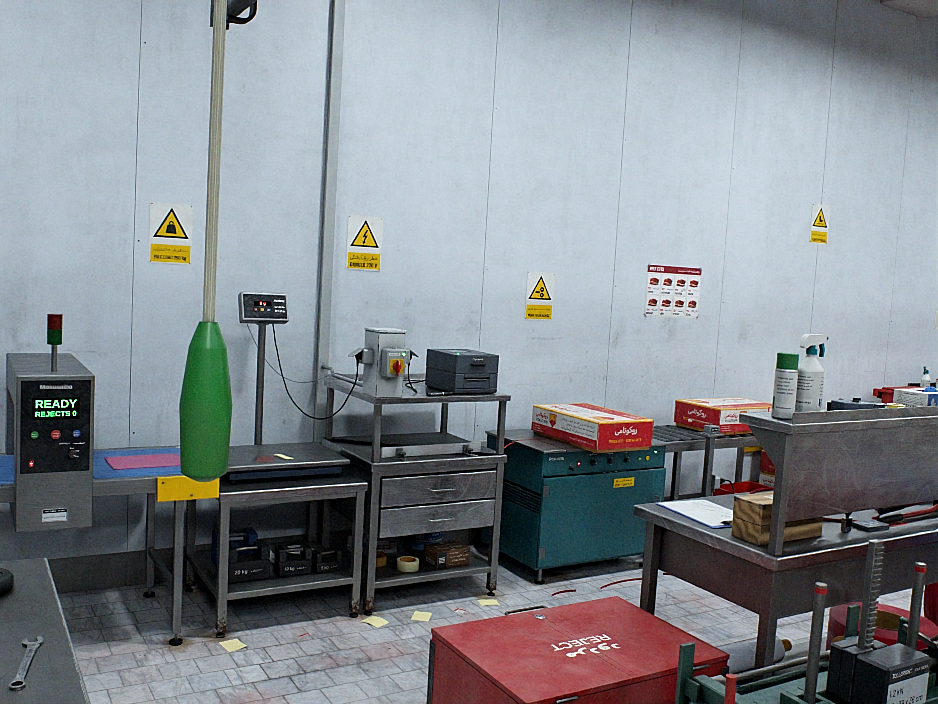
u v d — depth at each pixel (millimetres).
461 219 5177
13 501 3405
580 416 4852
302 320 4752
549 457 4737
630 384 5956
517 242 5388
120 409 4328
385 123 4875
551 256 5524
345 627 4085
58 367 3589
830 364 6985
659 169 5893
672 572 3076
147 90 4237
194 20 4312
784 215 6546
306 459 4164
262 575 4082
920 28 7145
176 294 4406
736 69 6154
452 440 4846
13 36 3926
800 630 4342
